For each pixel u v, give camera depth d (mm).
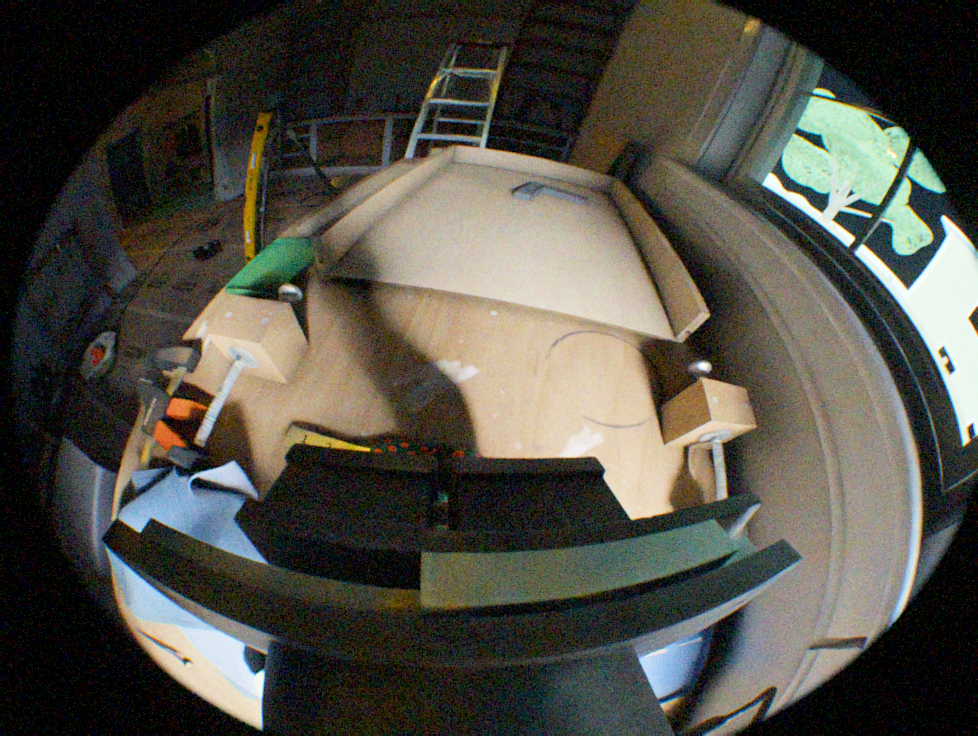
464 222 521
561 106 1956
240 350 234
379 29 927
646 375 401
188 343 286
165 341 1071
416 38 1184
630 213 666
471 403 328
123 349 930
